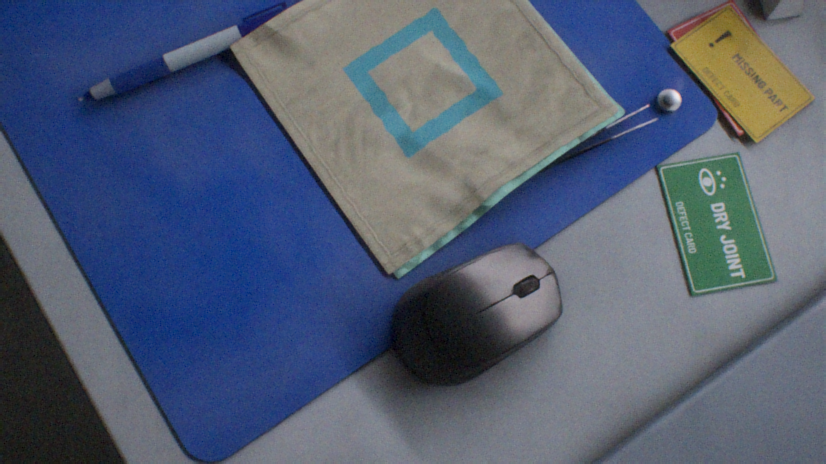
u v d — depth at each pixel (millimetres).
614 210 386
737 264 377
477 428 357
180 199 385
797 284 376
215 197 385
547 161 377
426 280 349
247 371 362
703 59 404
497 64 402
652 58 406
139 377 363
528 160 380
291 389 360
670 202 386
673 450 340
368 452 354
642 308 372
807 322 355
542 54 404
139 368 362
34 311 1267
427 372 344
